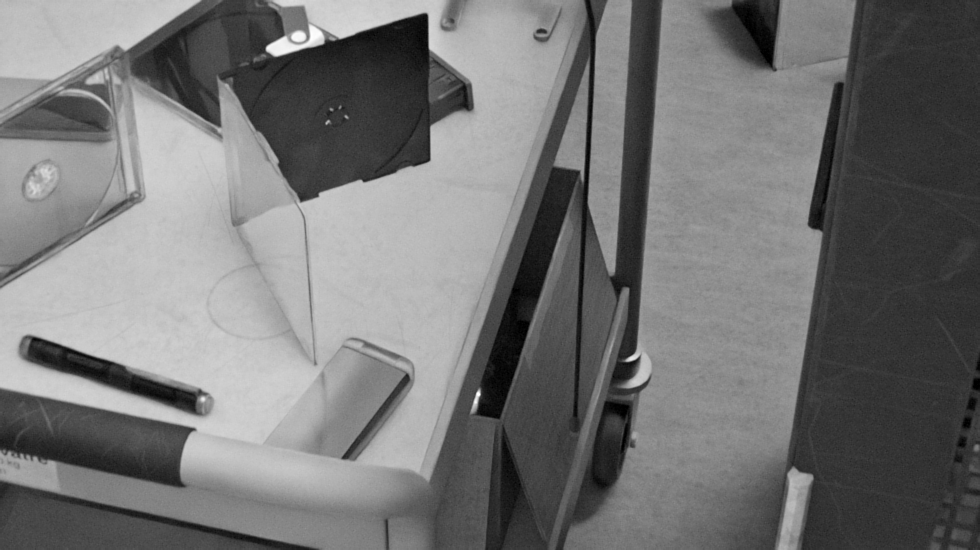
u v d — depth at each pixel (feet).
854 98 2.719
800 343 8.072
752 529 7.454
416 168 4.806
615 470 7.425
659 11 6.324
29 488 6.534
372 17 5.181
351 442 4.189
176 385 4.276
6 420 3.633
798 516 3.250
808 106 9.021
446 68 4.913
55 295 4.525
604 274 6.886
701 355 8.026
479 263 4.599
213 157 4.829
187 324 4.469
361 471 3.638
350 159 4.711
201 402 4.267
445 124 4.910
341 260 4.603
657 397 7.880
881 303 2.942
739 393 7.895
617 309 7.020
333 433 4.201
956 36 2.607
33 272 4.572
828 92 9.086
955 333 2.947
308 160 4.657
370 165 4.750
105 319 4.477
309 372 4.379
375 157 4.741
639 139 6.652
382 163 4.762
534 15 5.190
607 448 7.374
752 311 8.186
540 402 6.274
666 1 9.507
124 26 5.158
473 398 4.455
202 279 4.561
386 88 4.622
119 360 4.397
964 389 3.017
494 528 6.285
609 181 8.684
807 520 3.287
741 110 8.997
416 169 4.804
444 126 4.905
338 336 4.449
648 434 7.756
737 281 8.297
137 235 4.653
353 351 4.347
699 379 7.943
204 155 4.833
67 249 4.621
